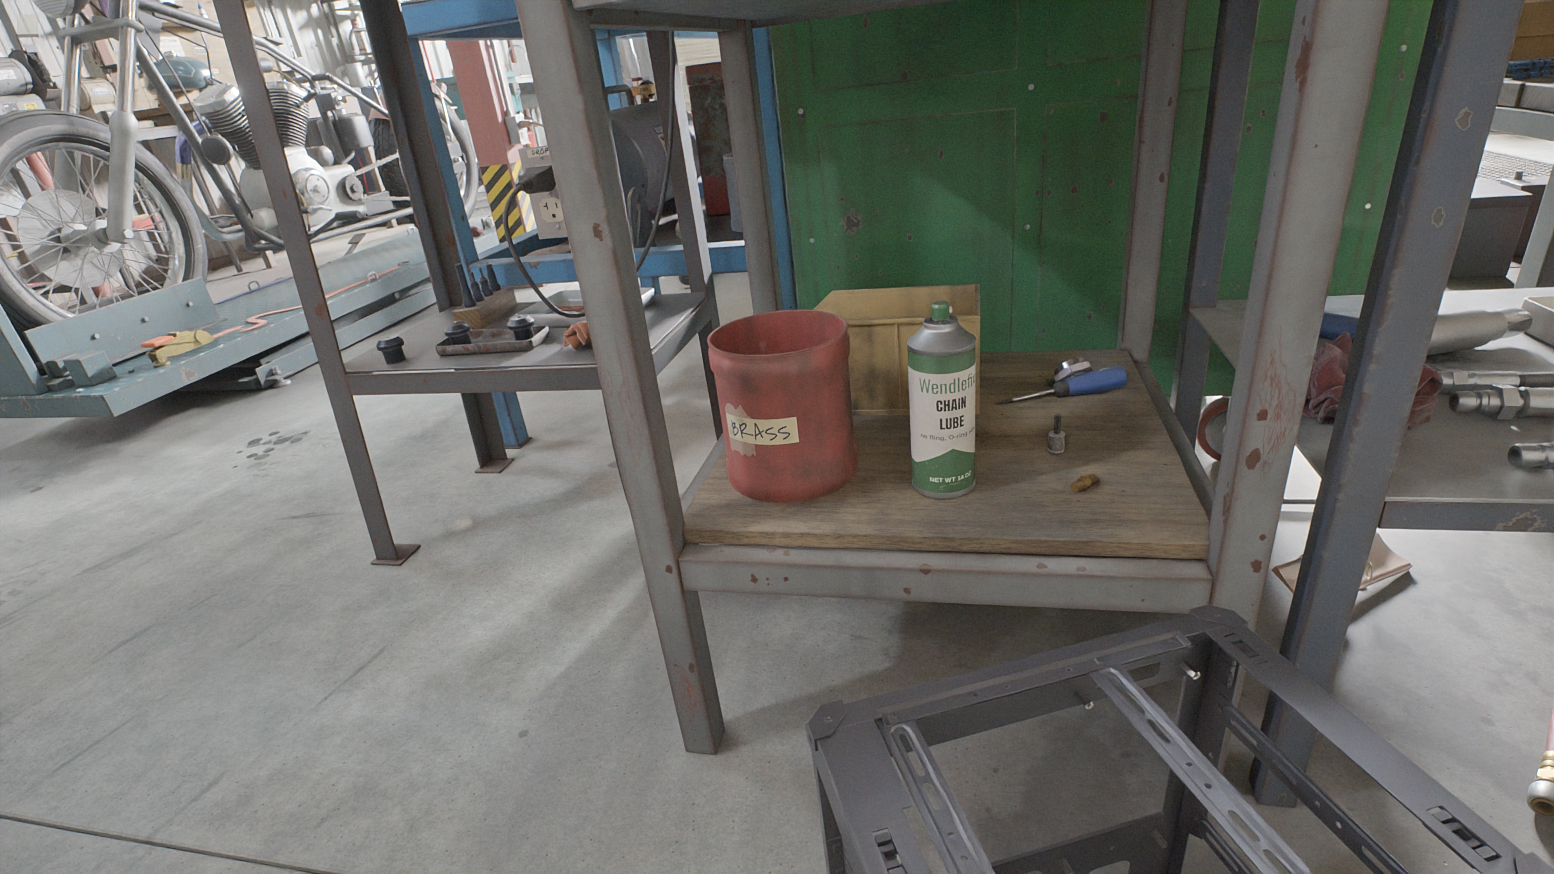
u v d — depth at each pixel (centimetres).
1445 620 97.1
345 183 293.1
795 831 81.4
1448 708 85.3
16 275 197.2
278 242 267.5
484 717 101.7
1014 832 78.3
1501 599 99.3
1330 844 73.2
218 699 110.9
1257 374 57.7
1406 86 99.6
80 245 210.4
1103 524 72.6
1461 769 78.6
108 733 107.1
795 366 75.9
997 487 80.7
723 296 275.3
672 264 148.8
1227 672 54.3
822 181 121.8
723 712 97.8
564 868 80.5
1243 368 59.7
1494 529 59.8
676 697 88.4
